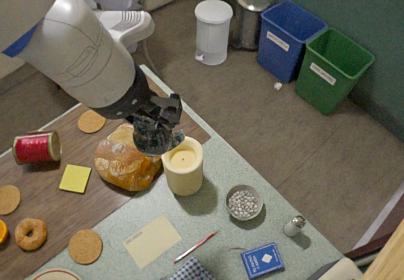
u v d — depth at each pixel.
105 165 0.788
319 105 1.867
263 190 0.843
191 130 0.934
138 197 0.824
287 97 1.959
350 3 1.571
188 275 0.710
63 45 0.217
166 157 0.725
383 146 1.788
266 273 0.729
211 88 1.979
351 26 1.655
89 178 0.844
